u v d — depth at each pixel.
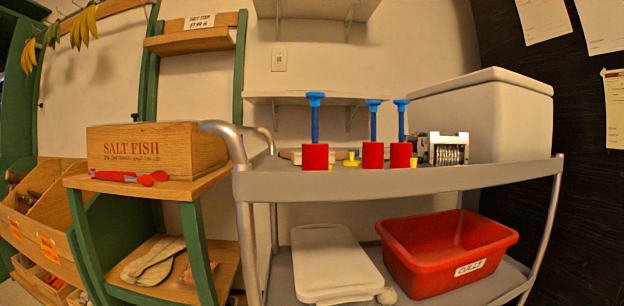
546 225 0.365
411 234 0.676
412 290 0.443
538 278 0.429
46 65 0.760
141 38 0.864
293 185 0.273
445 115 0.508
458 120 0.459
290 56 0.951
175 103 0.911
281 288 0.527
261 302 0.288
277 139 0.969
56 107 0.805
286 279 0.571
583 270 0.256
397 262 0.525
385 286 0.522
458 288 0.452
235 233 0.975
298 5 0.820
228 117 0.942
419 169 0.289
